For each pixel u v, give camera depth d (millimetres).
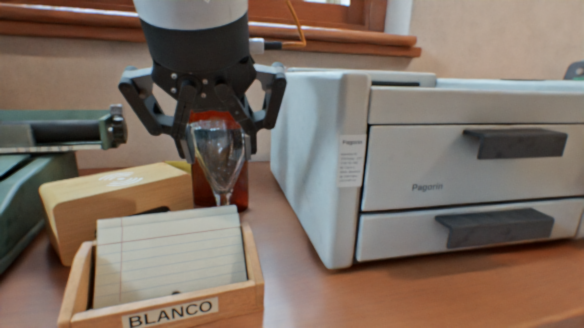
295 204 426
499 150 280
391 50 722
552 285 310
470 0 769
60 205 297
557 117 321
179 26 184
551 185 344
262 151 732
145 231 278
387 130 277
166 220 288
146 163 669
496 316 266
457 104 289
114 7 671
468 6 772
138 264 264
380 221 303
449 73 810
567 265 345
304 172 375
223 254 287
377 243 310
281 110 499
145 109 255
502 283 310
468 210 326
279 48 240
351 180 284
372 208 296
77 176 486
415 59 773
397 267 331
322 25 801
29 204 340
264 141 726
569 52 898
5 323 243
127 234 273
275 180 597
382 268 329
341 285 300
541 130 307
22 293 276
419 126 284
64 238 305
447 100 285
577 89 371
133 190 347
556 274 328
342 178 282
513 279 317
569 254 368
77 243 315
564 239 403
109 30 565
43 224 369
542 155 294
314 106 328
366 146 408
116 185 343
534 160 328
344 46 690
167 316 235
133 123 641
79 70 590
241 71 242
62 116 466
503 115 305
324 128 299
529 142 286
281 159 512
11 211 306
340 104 264
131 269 261
